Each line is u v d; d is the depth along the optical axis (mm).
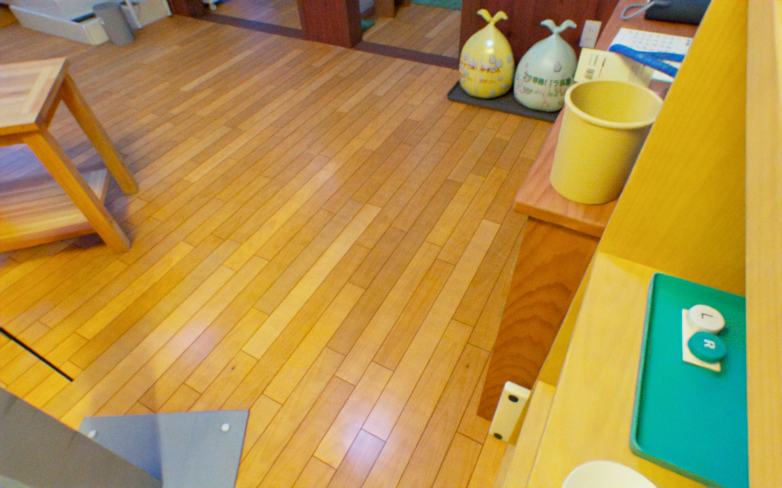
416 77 2461
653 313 440
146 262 1560
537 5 2088
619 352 414
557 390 391
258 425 1146
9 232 1480
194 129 2167
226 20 3186
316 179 1854
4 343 1349
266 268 1521
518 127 2075
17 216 1535
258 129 2144
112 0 3107
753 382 76
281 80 2496
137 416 1160
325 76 2510
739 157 367
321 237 1615
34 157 2043
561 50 1949
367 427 1133
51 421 728
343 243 1591
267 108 2282
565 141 538
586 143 510
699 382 389
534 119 2119
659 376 394
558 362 692
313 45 2819
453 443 1098
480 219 1651
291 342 1315
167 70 2642
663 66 650
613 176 533
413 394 1190
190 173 1917
